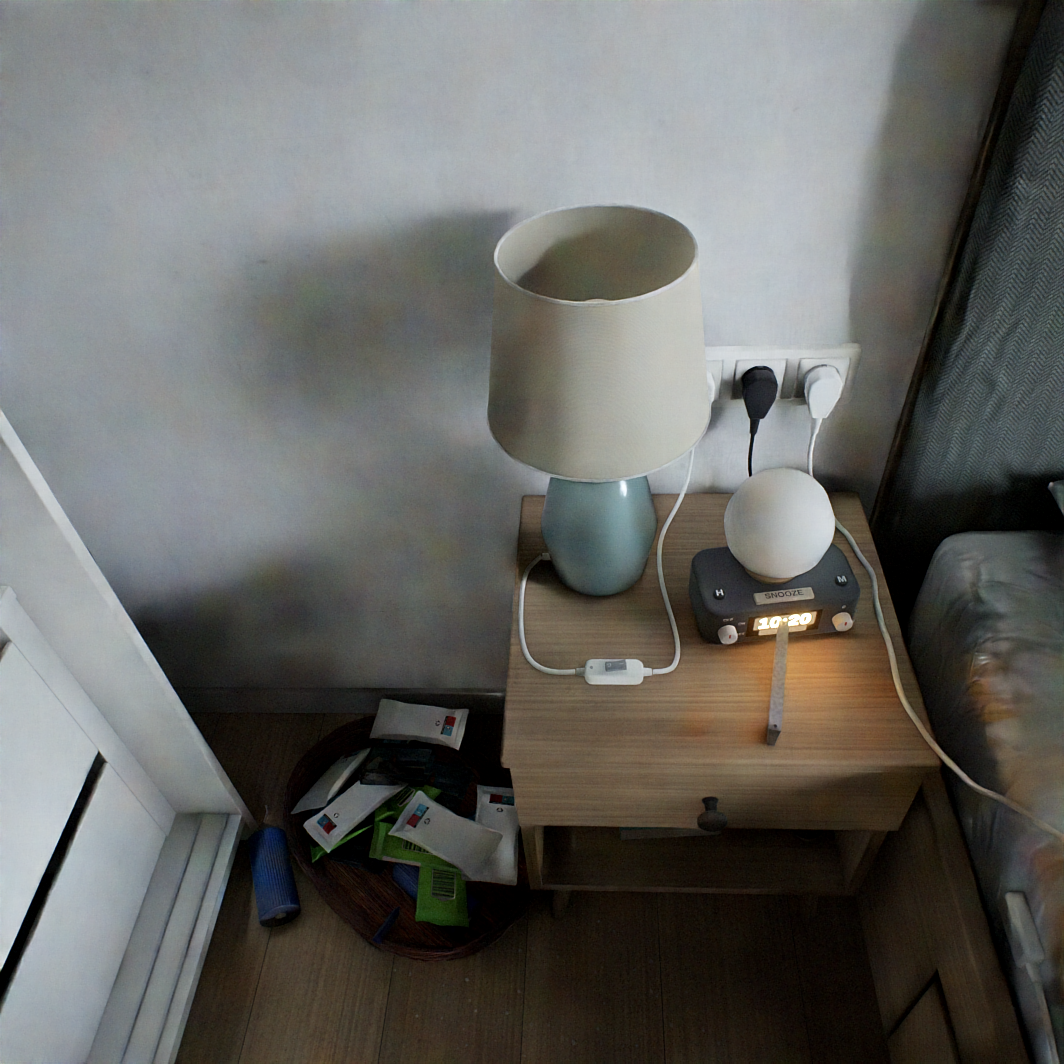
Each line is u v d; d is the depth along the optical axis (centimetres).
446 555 126.6
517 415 80.9
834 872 113.6
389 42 78.4
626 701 92.0
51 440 114.1
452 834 128.9
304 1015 121.7
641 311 71.9
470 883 132.5
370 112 82.8
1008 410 94.8
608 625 99.2
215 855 128.9
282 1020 121.4
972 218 84.5
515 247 82.3
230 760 150.6
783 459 110.9
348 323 99.5
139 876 123.4
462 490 117.3
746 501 88.6
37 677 101.5
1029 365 90.7
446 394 106.0
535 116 82.4
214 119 83.9
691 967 123.1
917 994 100.5
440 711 147.0
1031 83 72.3
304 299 97.5
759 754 86.8
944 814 94.9
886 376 101.3
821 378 98.1
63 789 106.2
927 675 105.7
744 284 93.8
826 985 120.5
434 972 124.7
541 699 92.8
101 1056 111.6
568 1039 117.7
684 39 77.1
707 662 94.9
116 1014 115.0
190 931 121.3
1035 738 83.6
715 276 93.3
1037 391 92.8
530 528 110.7
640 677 92.5
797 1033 116.6
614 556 95.7
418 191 88.1
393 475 115.9
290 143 85.2
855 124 81.6
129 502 121.7
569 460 80.5
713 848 116.8
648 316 72.4
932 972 95.6
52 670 104.6
